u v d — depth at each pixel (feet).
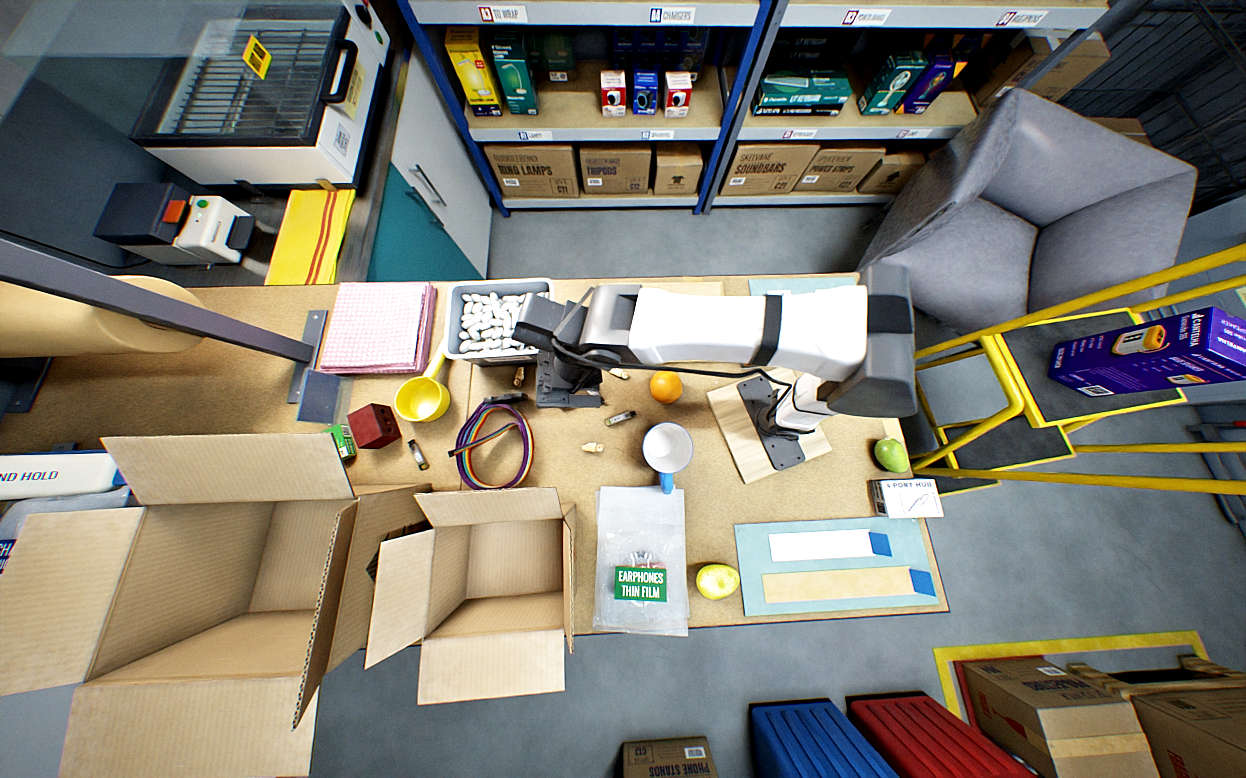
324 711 3.857
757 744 3.702
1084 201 3.780
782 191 5.579
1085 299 2.076
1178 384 2.090
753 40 3.413
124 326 1.398
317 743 3.776
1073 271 3.527
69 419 1.994
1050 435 3.239
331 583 1.139
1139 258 3.183
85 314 1.312
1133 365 2.136
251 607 1.745
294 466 1.322
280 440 1.280
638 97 4.167
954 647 4.211
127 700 1.185
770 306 0.763
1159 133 5.432
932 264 4.014
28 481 1.380
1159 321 2.110
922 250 4.057
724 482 2.000
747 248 5.780
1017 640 4.253
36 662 1.179
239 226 2.500
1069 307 2.153
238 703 1.195
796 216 5.998
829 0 3.192
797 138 4.535
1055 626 4.309
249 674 1.233
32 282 1.111
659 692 3.997
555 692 3.968
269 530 1.847
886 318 0.767
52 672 1.185
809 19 3.267
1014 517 4.668
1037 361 2.581
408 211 3.245
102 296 1.262
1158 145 5.445
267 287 2.269
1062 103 5.551
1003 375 2.572
